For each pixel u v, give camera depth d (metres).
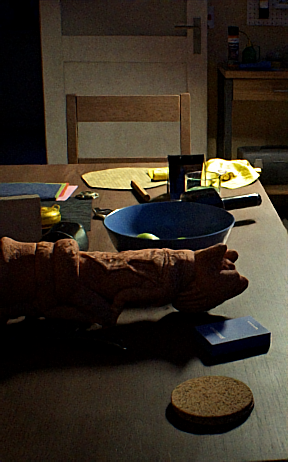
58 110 4.112
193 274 1.134
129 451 0.820
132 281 1.104
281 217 4.343
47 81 4.061
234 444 0.841
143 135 4.210
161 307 1.201
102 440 0.838
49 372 0.984
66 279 1.072
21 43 6.547
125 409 0.904
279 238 1.555
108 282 1.100
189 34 4.068
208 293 1.131
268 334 1.080
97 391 0.942
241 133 4.404
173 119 2.536
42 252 1.078
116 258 1.123
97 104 2.493
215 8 4.176
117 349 1.040
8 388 0.939
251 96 3.872
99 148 4.206
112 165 2.155
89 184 1.920
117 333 1.105
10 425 0.858
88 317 1.102
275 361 1.036
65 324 1.128
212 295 1.134
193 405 0.896
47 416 0.881
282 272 1.367
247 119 4.387
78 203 1.762
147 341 1.083
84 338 1.043
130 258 1.123
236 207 1.642
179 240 1.276
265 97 3.885
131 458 0.807
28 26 6.673
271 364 1.027
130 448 0.826
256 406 0.921
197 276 1.131
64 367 0.999
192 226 1.487
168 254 1.143
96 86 4.106
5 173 2.035
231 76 3.795
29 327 1.095
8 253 1.061
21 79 6.635
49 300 1.081
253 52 4.130
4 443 0.823
